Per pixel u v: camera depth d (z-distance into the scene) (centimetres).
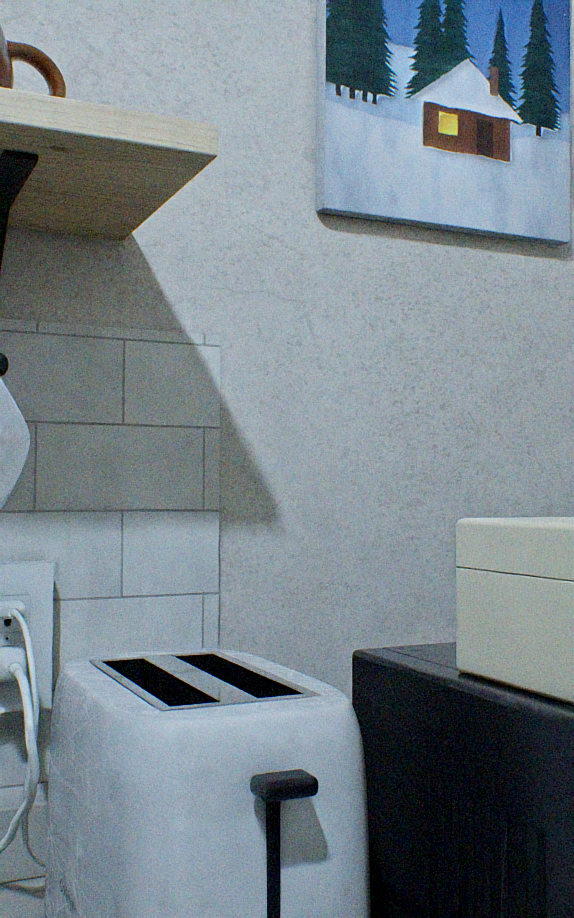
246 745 53.9
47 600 78.3
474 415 100.7
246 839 53.1
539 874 52.0
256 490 89.9
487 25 100.7
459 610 62.3
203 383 87.5
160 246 86.9
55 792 66.6
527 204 102.2
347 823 56.0
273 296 91.5
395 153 95.5
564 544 53.4
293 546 91.3
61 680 68.8
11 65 67.4
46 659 78.1
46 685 78.0
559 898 50.6
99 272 84.5
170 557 85.5
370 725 68.9
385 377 96.3
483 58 100.3
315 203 93.6
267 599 90.0
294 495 91.6
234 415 89.3
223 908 52.2
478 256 101.7
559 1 104.8
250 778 53.6
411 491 97.1
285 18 93.2
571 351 106.5
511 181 101.4
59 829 64.9
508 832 54.6
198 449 87.0
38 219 78.6
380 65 95.0
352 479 94.3
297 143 93.2
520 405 103.2
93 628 82.4
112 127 60.8
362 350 95.3
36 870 79.0
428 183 97.0
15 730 79.4
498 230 100.5
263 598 89.8
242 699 58.4
